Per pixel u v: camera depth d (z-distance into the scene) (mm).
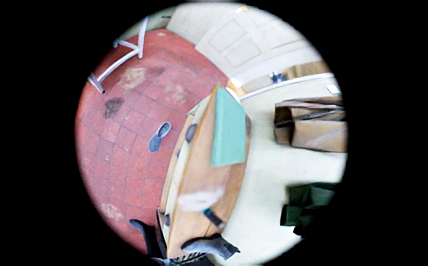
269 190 257
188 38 595
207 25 359
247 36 384
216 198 236
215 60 926
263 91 514
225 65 987
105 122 199
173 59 543
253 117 527
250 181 361
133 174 333
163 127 519
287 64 490
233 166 311
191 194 176
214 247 107
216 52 770
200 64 806
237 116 322
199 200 189
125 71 237
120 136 296
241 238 168
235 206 336
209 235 185
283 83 355
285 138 256
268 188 267
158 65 447
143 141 420
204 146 221
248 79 1152
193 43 704
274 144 342
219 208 242
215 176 240
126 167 304
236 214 299
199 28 415
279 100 381
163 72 497
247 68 941
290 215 84
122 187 240
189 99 694
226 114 266
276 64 613
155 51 375
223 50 720
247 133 426
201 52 797
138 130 397
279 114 284
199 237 148
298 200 104
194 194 182
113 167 226
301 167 181
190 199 171
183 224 135
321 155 106
